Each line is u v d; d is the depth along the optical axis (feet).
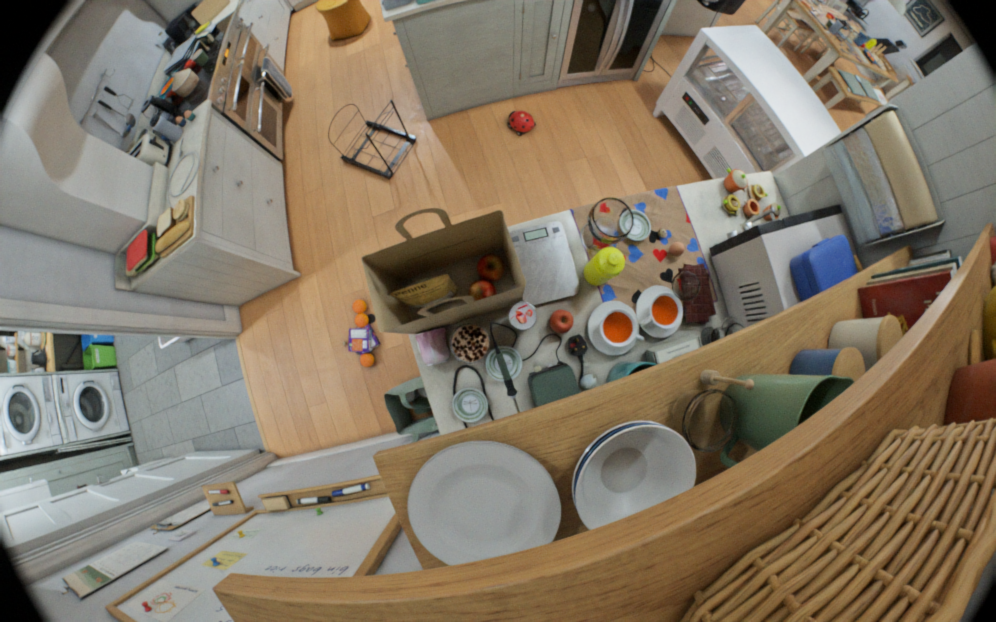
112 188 2.057
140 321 3.283
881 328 1.026
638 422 1.224
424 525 1.321
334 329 6.105
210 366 6.071
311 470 4.565
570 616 0.377
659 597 0.378
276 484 4.028
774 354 1.439
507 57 4.969
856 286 1.455
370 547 1.779
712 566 0.379
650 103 6.303
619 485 1.332
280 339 6.097
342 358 6.084
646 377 1.436
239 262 4.408
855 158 1.711
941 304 0.426
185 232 3.049
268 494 2.691
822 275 1.928
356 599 0.384
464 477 1.359
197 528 2.348
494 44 4.553
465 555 1.319
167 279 3.570
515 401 2.805
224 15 3.348
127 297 3.059
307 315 6.115
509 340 3.082
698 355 1.439
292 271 5.834
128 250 2.782
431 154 6.238
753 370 1.436
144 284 3.251
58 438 2.850
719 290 3.101
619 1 3.789
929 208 1.081
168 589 1.021
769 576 0.293
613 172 6.225
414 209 6.192
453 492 1.358
